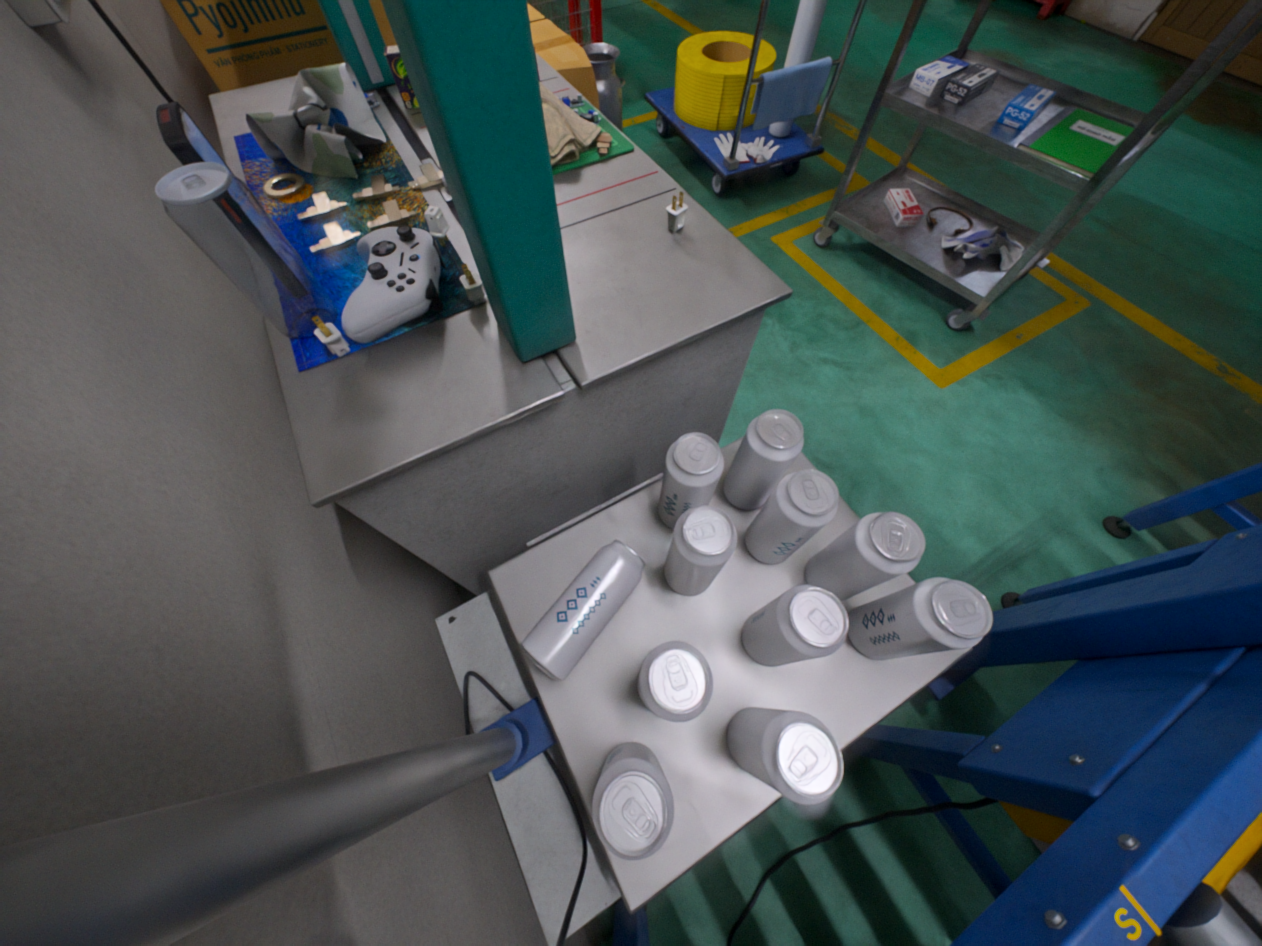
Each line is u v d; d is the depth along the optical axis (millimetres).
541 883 524
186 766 270
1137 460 1267
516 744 506
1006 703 979
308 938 291
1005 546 1149
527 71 274
